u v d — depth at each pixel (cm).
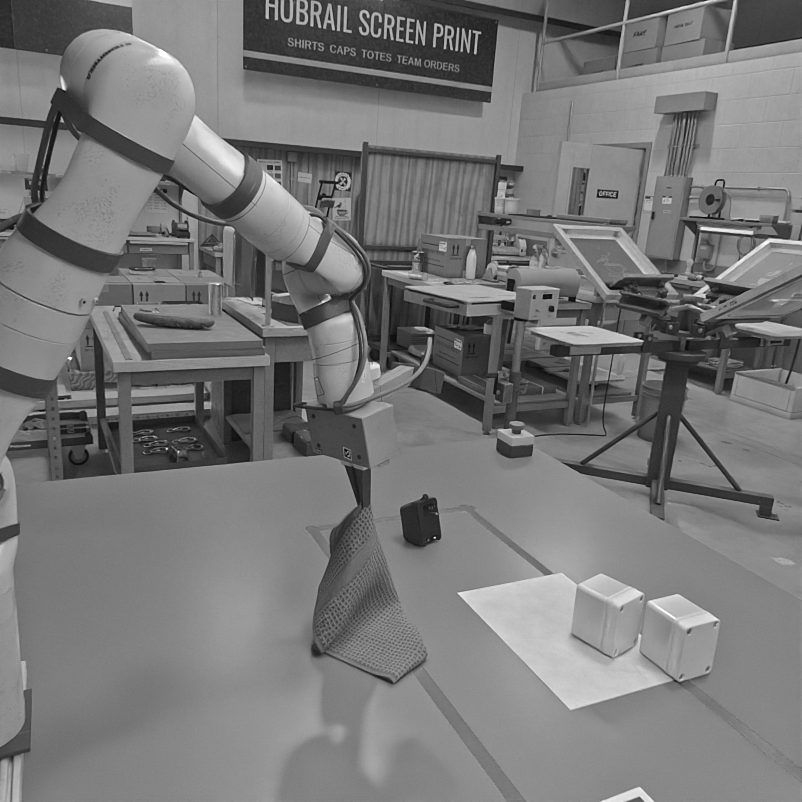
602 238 428.6
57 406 268.9
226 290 395.9
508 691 96.7
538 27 902.6
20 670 80.5
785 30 943.6
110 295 507.6
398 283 574.5
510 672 100.6
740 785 83.7
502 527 144.6
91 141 60.6
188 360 285.1
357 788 79.5
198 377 291.5
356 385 92.4
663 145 721.3
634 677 101.3
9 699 78.5
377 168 624.0
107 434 371.6
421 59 827.1
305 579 120.7
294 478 161.8
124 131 61.1
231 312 374.0
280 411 424.9
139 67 59.7
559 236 410.9
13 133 693.6
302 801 77.4
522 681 98.9
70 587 113.9
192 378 290.5
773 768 86.6
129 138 61.6
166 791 77.5
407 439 456.2
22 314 64.1
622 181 740.3
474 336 532.3
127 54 59.6
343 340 90.6
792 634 114.6
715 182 657.8
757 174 631.4
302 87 798.0
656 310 343.4
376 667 98.8
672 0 978.0
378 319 663.5
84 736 84.3
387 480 164.2
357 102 829.0
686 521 363.8
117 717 87.5
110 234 65.2
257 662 99.1
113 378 519.1
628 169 739.6
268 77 779.8
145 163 63.4
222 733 86.0
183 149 72.7
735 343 384.8
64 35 673.1
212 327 316.1
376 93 835.8
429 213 657.0
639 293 385.9
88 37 62.9
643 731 91.1
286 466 168.4
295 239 81.5
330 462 172.6
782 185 611.4
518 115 923.6
